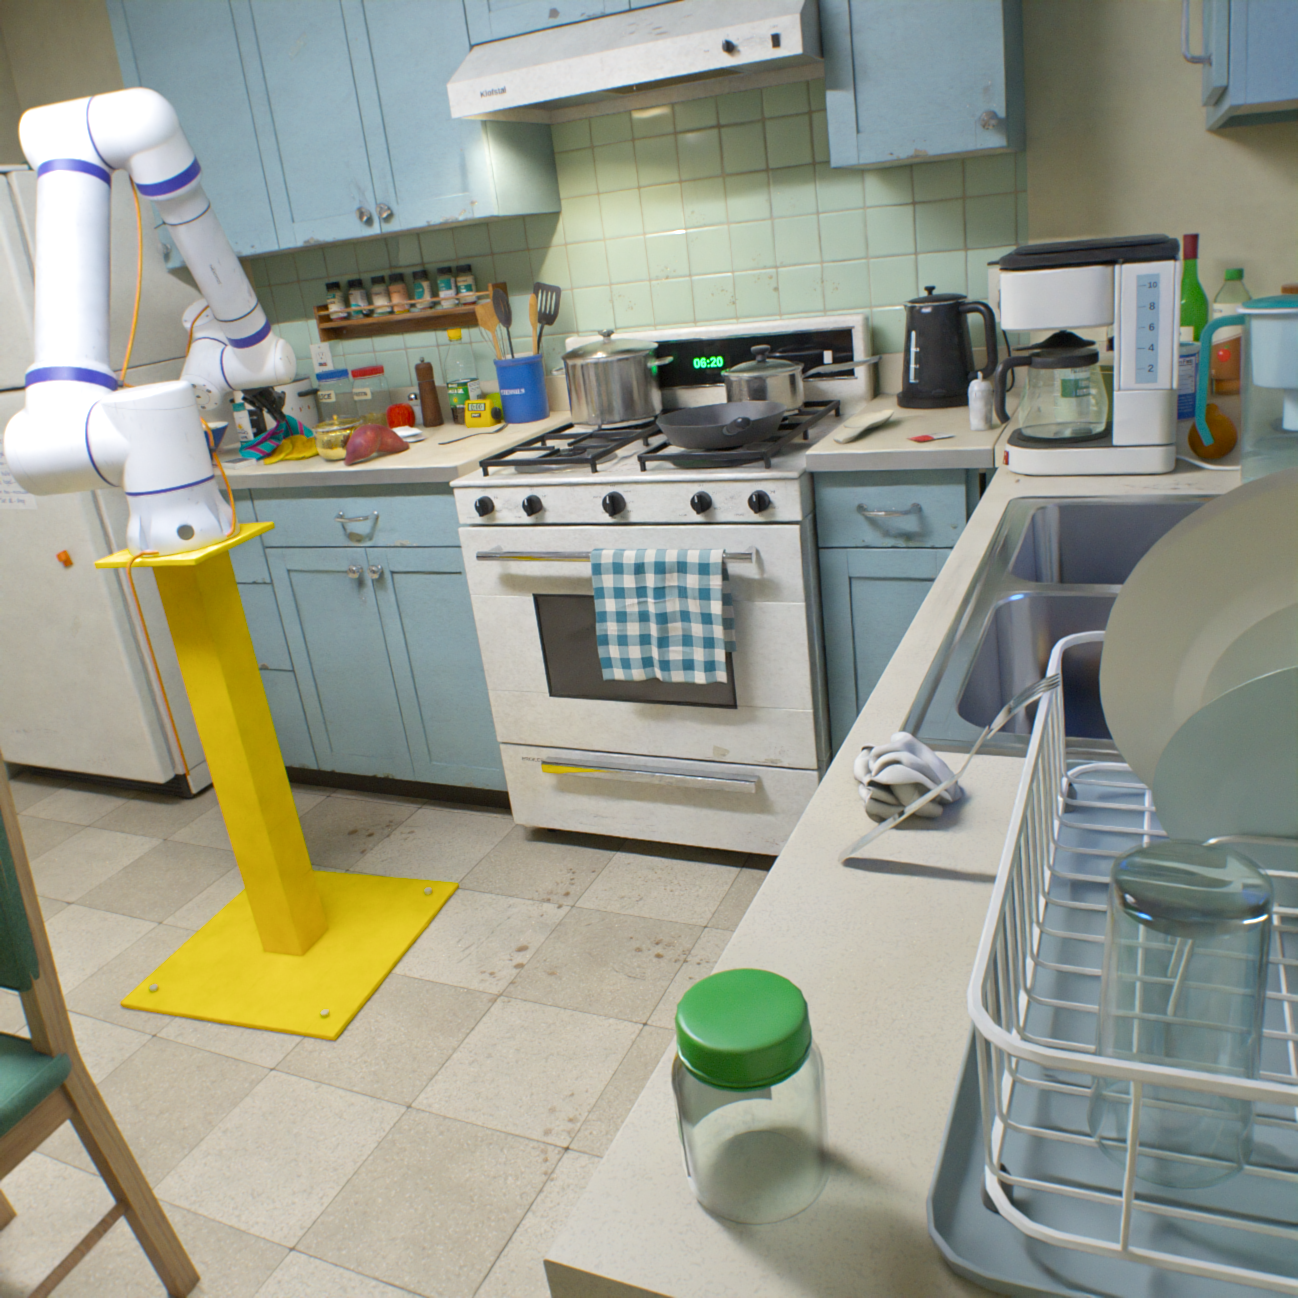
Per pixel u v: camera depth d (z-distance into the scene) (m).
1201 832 0.563
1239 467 1.477
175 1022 2.125
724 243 2.569
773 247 2.527
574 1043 1.946
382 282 2.957
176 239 2.162
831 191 2.430
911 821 0.779
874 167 2.292
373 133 2.471
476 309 2.652
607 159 2.603
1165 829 0.579
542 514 2.256
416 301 2.871
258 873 2.214
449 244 2.852
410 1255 1.554
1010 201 2.293
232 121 2.616
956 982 0.613
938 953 0.638
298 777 3.074
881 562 2.074
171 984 2.223
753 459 2.143
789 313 2.570
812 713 2.164
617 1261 0.468
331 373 2.949
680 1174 0.509
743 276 2.580
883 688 0.998
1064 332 1.646
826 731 2.248
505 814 2.775
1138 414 1.555
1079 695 1.193
